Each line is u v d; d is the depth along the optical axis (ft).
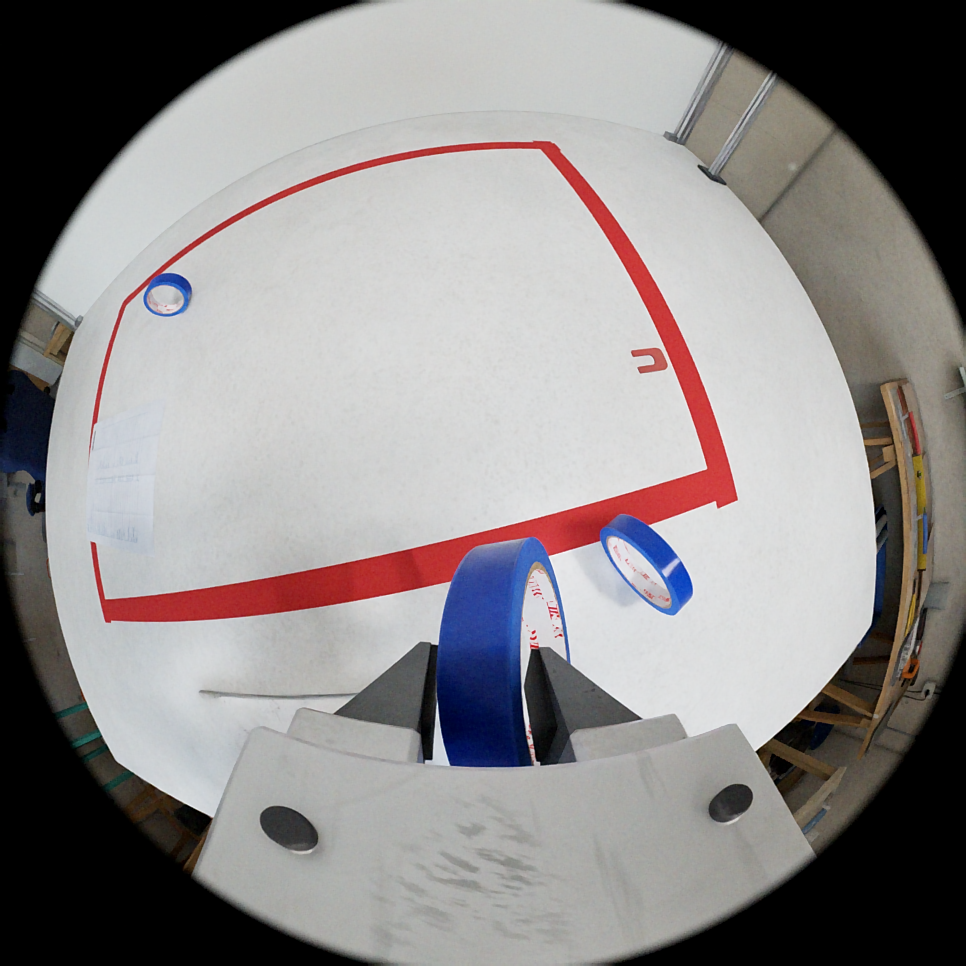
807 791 1.701
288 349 1.110
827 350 1.346
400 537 1.051
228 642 0.947
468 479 1.087
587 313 1.199
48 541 0.772
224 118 0.556
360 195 1.243
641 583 1.017
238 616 0.967
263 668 0.948
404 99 1.184
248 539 1.011
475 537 1.065
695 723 1.010
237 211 1.219
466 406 1.118
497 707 0.221
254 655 0.952
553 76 1.056
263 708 0.889
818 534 1.158
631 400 1.160
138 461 0.997
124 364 1.047
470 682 0.235
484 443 1.105
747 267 1.354
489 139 1.373
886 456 1.621
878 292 1.586
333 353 1.117
